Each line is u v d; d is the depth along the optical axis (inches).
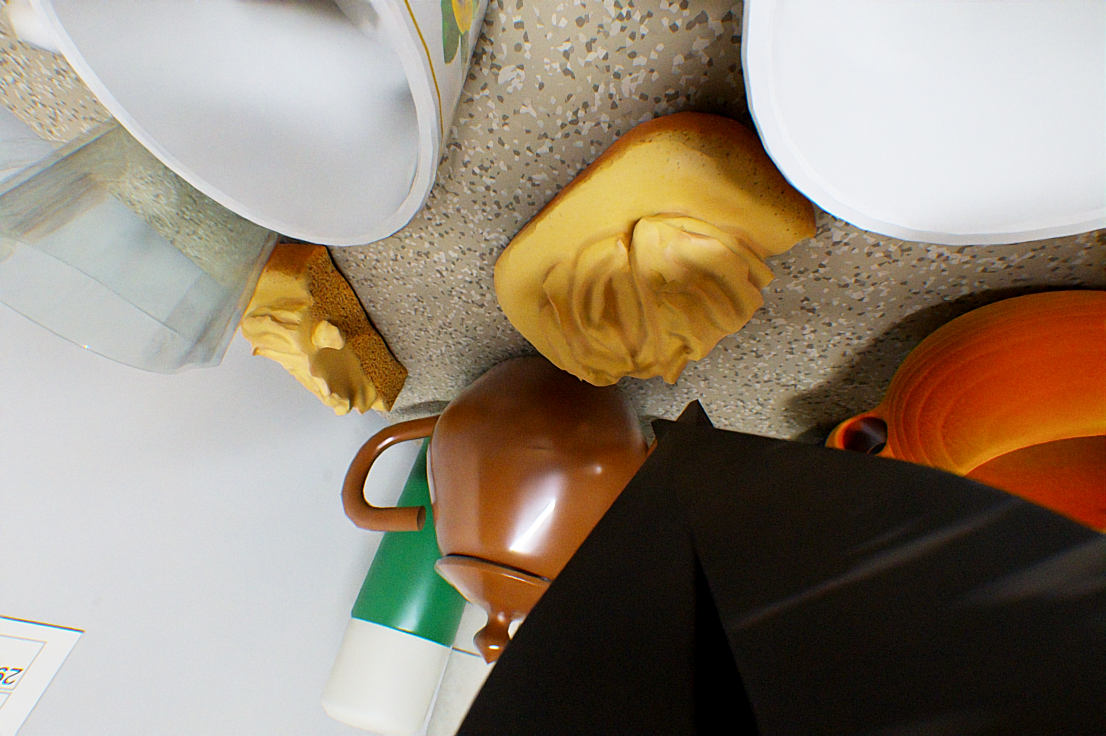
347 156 5.41
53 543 9.81
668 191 5.67
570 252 6.83
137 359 11.23
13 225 9.59
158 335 11.63
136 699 10.83
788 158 3.17
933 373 6.48
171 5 4.40
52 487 9.85
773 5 2.58
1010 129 3.48
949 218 3.33
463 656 21.25
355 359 11.41
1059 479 7.36
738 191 5.45
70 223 10.34
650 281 5.76
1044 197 3.18
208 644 12.16
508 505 8.96
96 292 10.65
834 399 9.89
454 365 12.58
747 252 5.89
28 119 9.16
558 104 6.43
